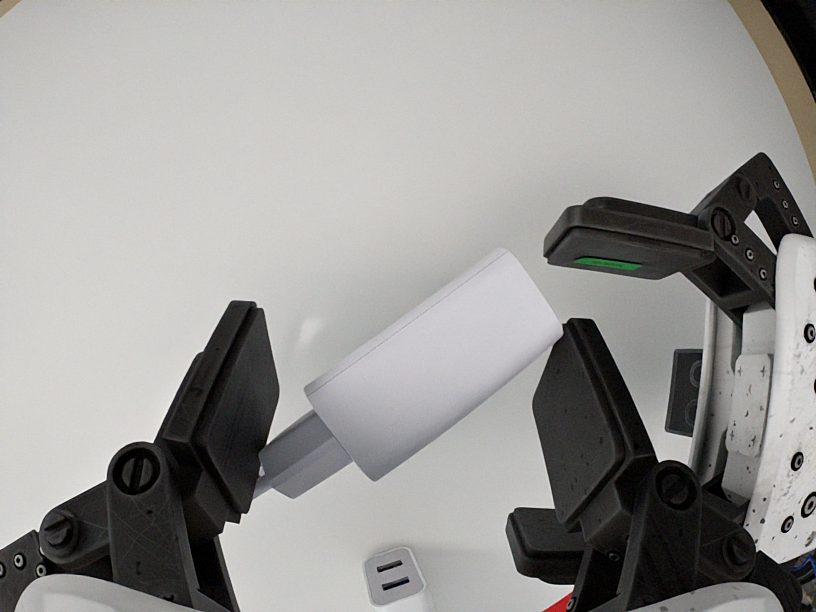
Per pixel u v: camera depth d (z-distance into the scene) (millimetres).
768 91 282
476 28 196
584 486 67
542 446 92
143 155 159
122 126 156
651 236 79
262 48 171
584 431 71
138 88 157
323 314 177
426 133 189
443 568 188
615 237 82
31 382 143
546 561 73
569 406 80
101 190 154
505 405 195
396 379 79
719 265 99
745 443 81
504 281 83
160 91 160
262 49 171
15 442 137
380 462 77
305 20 176
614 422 63
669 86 231
